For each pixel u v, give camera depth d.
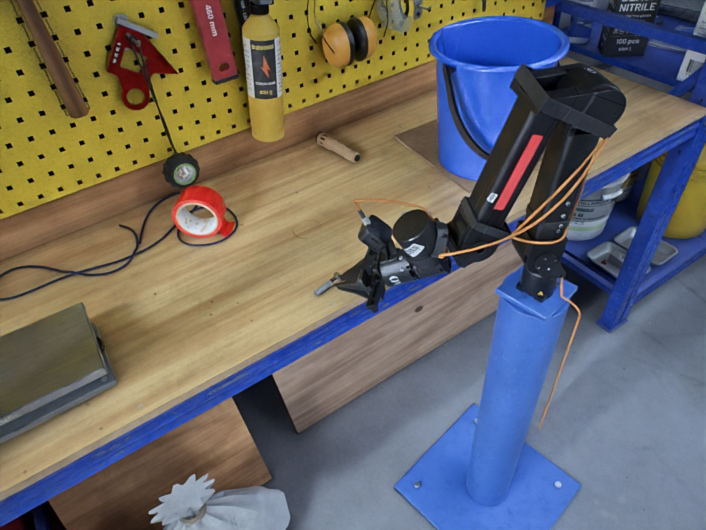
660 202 1.504
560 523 1.444
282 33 1.106
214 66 1.024
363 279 0.836
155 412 0.784
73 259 1.052
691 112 1.271
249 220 1.099
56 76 0.883
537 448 1.605
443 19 1.323
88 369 0.771
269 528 1.352
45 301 0.969
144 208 1.162
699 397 1.685
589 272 1.917
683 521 1.422
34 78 0.902
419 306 1.819
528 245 0.811
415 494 1.521
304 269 0.975
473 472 1.407
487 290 1.962
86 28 0.903
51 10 0.861
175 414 0.821
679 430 1.610
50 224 1.079
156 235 1.087
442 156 1.162
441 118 1.098
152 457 1.443
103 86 0.970
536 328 0.909
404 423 1.702
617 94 0.623
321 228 1.060
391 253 0.835
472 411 1.700
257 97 1.064
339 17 1.158
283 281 0.957
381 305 0.978
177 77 1.036
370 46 1.147
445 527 1.449
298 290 0.937
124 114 1.019
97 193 1.097
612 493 1.491
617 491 1.493
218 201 1.037
